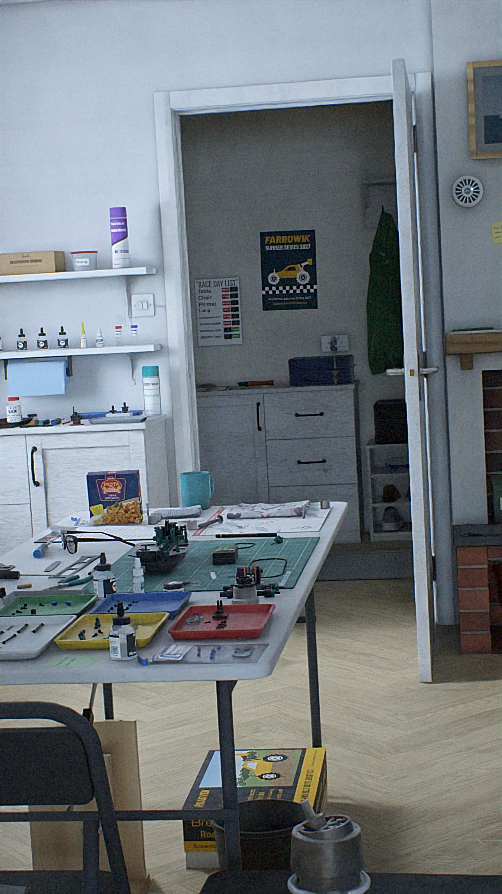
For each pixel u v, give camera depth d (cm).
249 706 491.8
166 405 601.0
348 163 818.9
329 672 530.1
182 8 584.1
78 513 414.4
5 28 593.5
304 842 204.8
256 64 582.7
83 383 604.3
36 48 592.8
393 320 813.7
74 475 565.8
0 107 597.0
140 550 309.5
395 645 564.9
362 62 577.6
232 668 232.6
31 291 603.1
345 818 209.2
